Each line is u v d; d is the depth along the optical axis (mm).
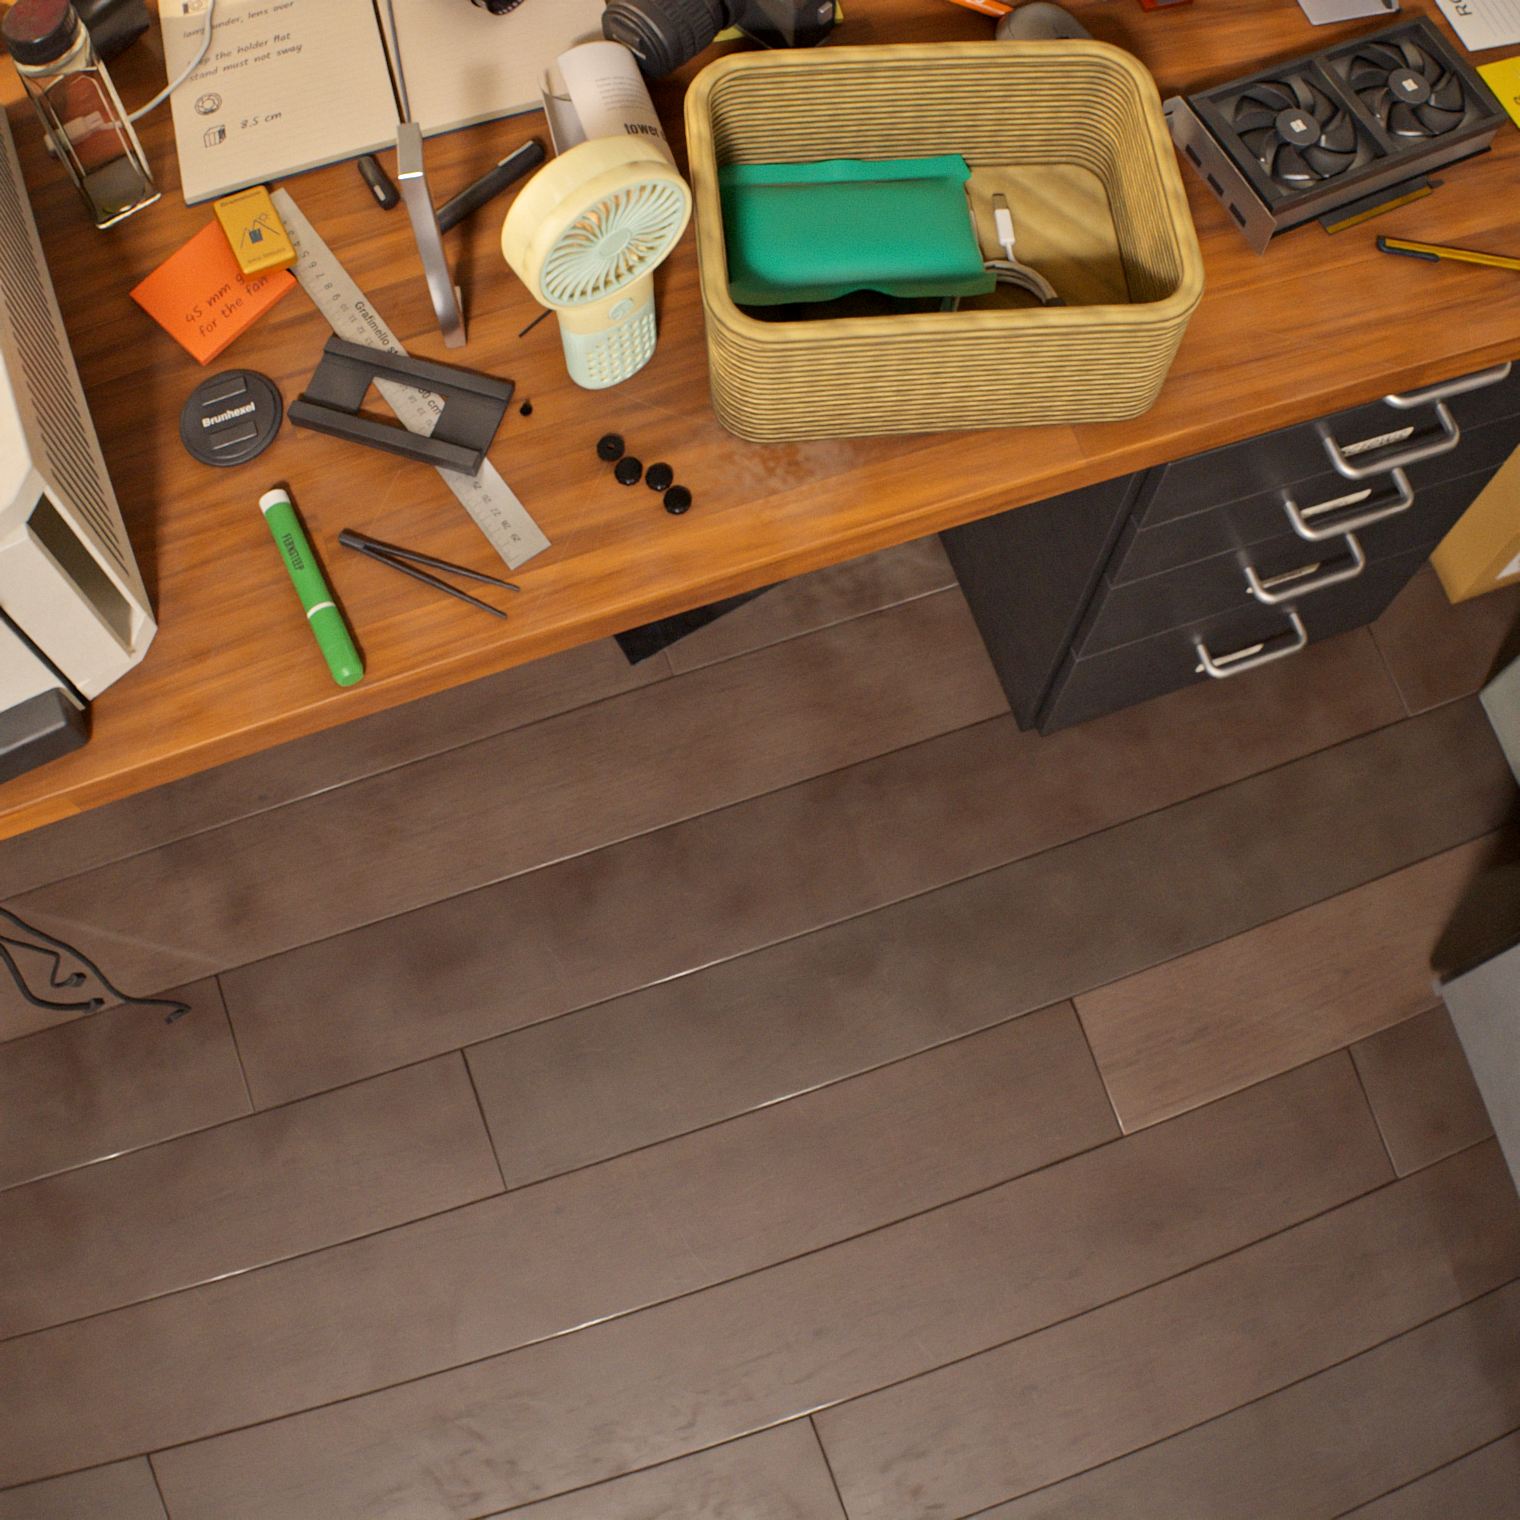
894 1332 1564
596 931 1680
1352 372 1023
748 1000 1660
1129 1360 1555
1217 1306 1569
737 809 1717
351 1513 1505
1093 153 1039
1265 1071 1639
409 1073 1636
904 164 1039
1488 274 1049
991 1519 1509
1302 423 1185
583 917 1684
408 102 1070
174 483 996
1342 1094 1632
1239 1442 1529
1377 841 1710
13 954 1666
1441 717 1751
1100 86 980
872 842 1708
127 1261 1575
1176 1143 1618
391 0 1098
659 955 1673
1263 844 1709
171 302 1028
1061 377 949
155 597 973
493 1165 1610
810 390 942
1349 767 1734
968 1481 1520
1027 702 1682
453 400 1006
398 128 869
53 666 909
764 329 888
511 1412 1539
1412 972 1668
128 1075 1631
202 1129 1617
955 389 954
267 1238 1585
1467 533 1709
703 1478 1522
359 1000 1657
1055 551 1447
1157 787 1726
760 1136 1621
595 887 1693
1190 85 1090
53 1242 1578
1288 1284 1575
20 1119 1615
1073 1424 1536
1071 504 1368
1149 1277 1579
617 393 1013
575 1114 1626
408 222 1051
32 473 775
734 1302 1573
